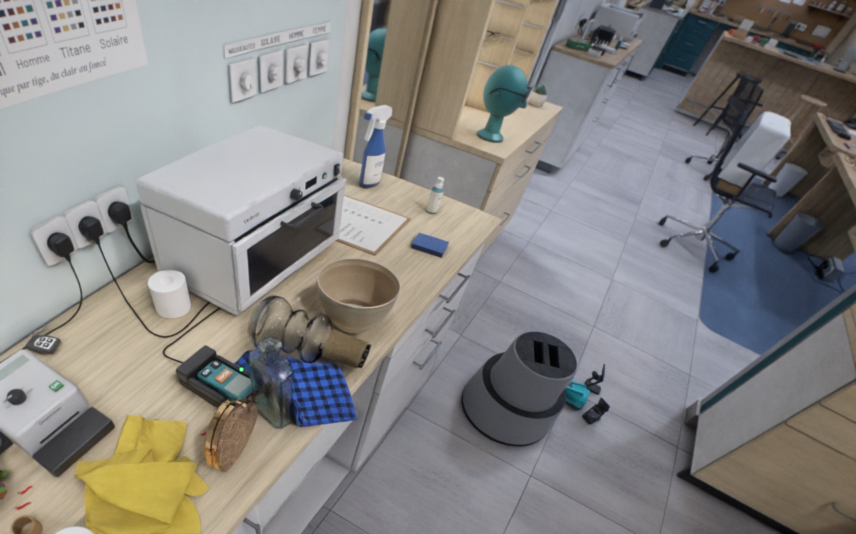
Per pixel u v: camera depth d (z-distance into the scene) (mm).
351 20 1104
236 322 910
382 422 1541
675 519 1744
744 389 1722
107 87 694
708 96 4983
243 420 672
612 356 2277
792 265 3183
